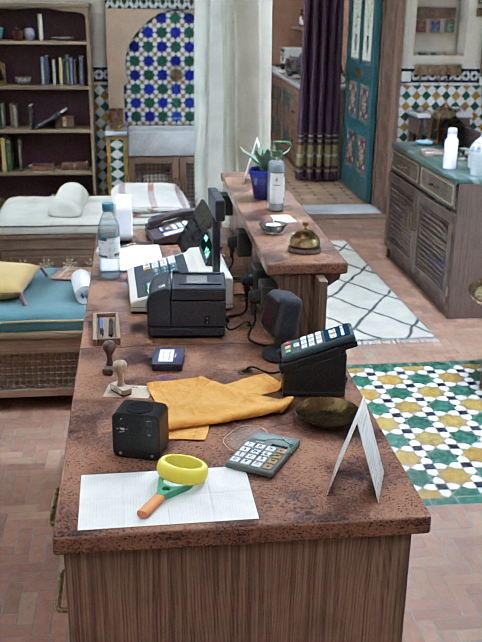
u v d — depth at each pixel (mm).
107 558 1399
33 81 6785
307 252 2139
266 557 1434
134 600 1432
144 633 1456
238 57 3471
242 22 3422
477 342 4690
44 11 6626
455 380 4219
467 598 2683
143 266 2545
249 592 1453
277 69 10750
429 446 3592
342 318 4995
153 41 6709
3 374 3783
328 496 1482
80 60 6616
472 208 4821
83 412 1769
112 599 1426
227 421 1725
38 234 5245
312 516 1425
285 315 1976
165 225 3071
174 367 1966
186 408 1759
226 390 1839
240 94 3514
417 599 2676
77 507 1441
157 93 6842
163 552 1407
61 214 5313
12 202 5681
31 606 2622
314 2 8137
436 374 4282
